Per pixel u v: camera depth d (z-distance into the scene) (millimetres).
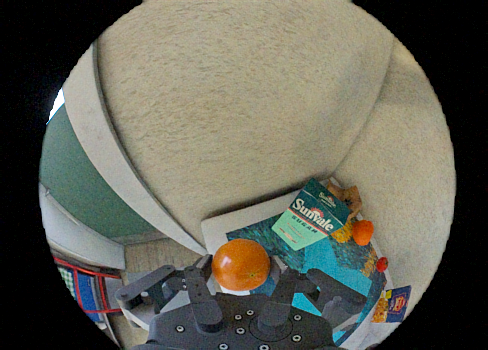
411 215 165
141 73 66
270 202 361
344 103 208
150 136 130
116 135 95
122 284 497
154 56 59
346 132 311
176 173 200
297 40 86
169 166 183
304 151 302
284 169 331
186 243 459
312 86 158
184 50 70
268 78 133
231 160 233
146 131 122
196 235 461
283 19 57
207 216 366
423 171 112
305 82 149
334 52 99
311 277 67
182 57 76
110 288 320
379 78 143
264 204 355
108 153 95
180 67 85
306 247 275
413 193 162
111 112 73
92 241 359
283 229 260
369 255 245
